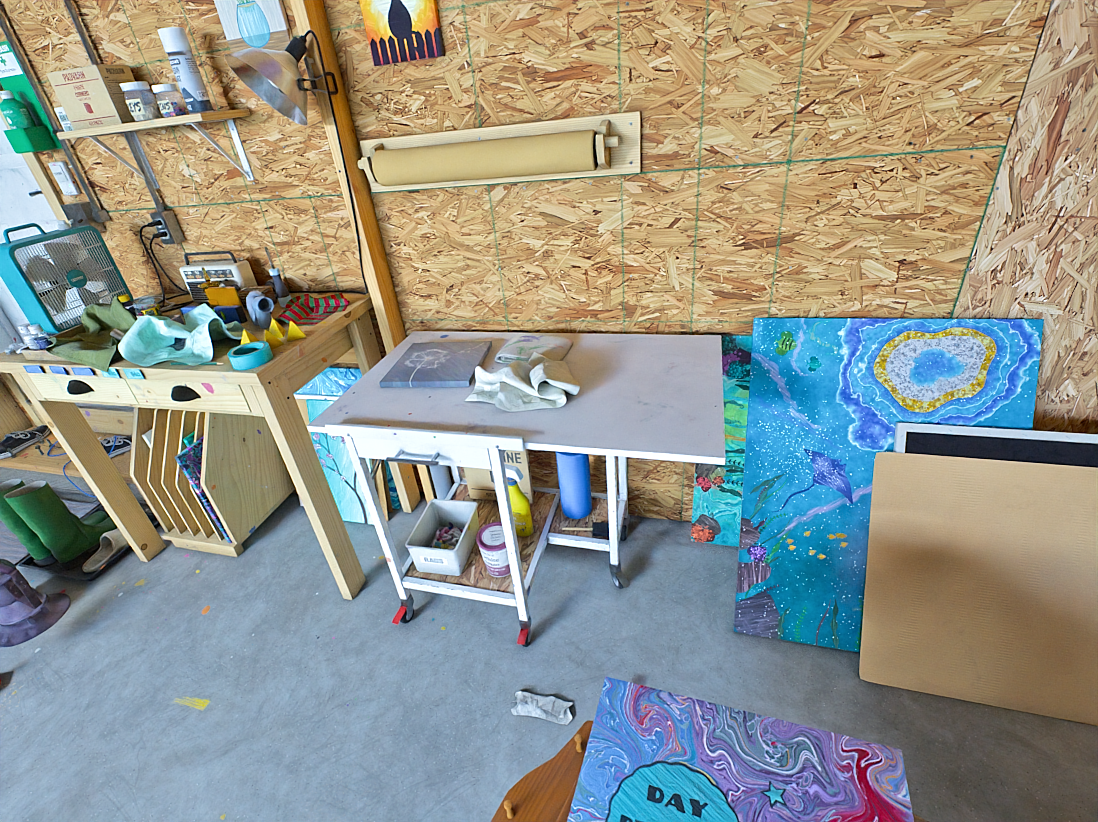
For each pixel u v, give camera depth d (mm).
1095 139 1116
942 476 1349
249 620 1792
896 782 678
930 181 1230
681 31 1212
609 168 1380
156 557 2110
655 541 1901
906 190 1251
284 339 1500
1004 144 1160
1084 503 1263
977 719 1295
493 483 1877
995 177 1199
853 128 1218
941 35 1097
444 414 1284
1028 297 1296
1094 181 1151
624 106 1320
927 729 1288
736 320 1522
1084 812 1121
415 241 1669
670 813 693
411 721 1440
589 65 1295
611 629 1615
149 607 1889
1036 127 1131
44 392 1670
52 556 2133
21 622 1824
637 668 1500
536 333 1650
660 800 707
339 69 1457
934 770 1214
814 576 1483
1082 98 1089
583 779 745
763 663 1473
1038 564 1290
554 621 1661
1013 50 1080
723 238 1417
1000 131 1151
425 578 1640
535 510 1851
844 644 1471
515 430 1190
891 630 1382
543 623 1659
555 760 841
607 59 1279
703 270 1474
